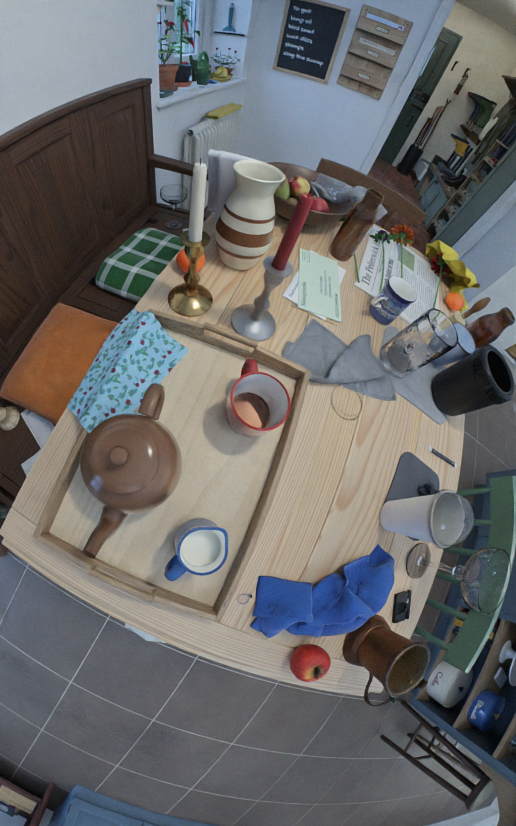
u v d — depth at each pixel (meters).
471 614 0.285
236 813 0.574
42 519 0.367
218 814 0.576
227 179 0.426
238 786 0.658
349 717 0.775
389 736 0.691
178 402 0.455
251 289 0.538
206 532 0.348
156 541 0.392
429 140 1.727
